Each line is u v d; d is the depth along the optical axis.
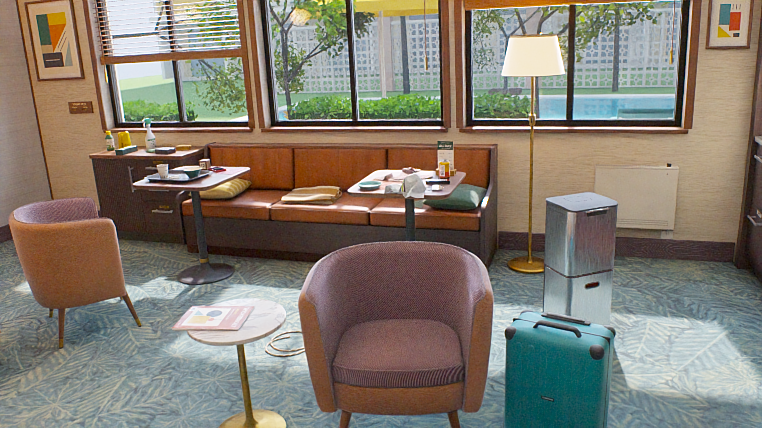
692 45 3.878
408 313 2.641
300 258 4.633
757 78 3.720
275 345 3.362
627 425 2.515
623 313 3.515
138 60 5.280
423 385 2.242
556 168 4.387
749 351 3.017
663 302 3.623
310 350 2.260
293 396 2.865
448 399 2.265
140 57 5.265
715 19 3.792
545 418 2.280
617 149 4.218
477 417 2.635
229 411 2.768
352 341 2.438
